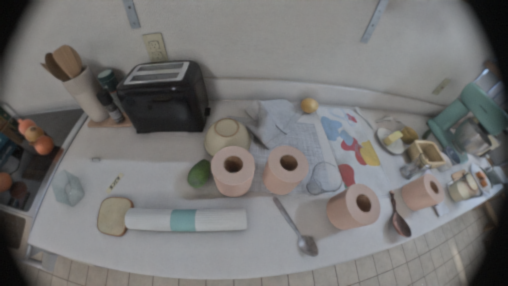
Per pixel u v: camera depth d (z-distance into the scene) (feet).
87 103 1.466
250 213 1.306
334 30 1.439
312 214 1.326
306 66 1.825
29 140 1.291
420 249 3.416
